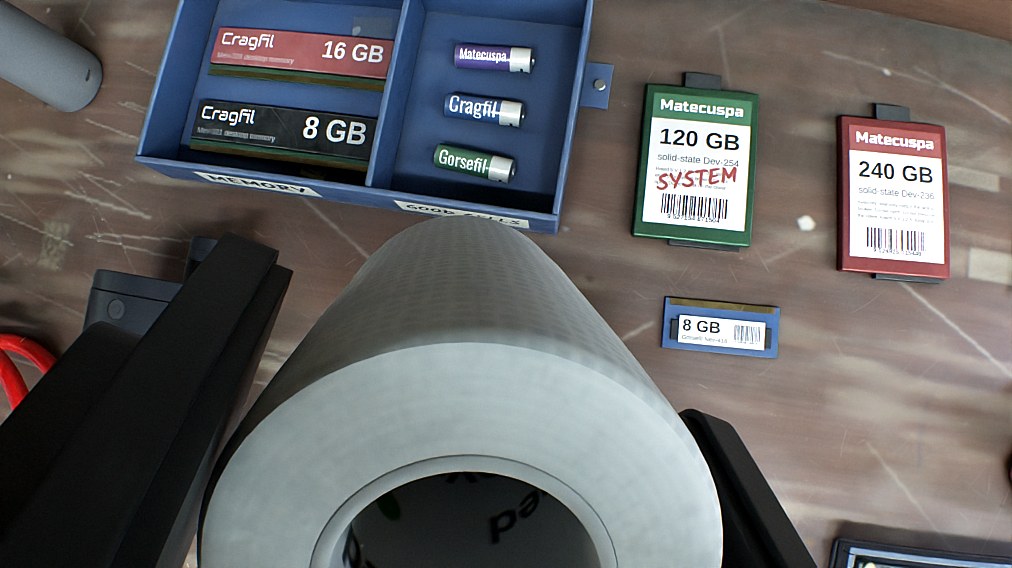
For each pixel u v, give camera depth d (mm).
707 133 350
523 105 357
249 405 367
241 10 397
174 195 389
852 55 354
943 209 331
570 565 55
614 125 364
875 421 328
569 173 364
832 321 337
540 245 360
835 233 343
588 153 364
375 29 384
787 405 335
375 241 371
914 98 347
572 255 357
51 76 366
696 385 341
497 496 76
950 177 339
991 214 334
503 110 353
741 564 53
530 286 56
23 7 426
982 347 326
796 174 349
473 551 66
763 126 355
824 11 359
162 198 390
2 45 323
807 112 353
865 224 335
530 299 51
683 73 364
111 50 410
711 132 350
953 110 344
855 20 357
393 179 370
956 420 323
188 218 386
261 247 55
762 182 351
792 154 351
